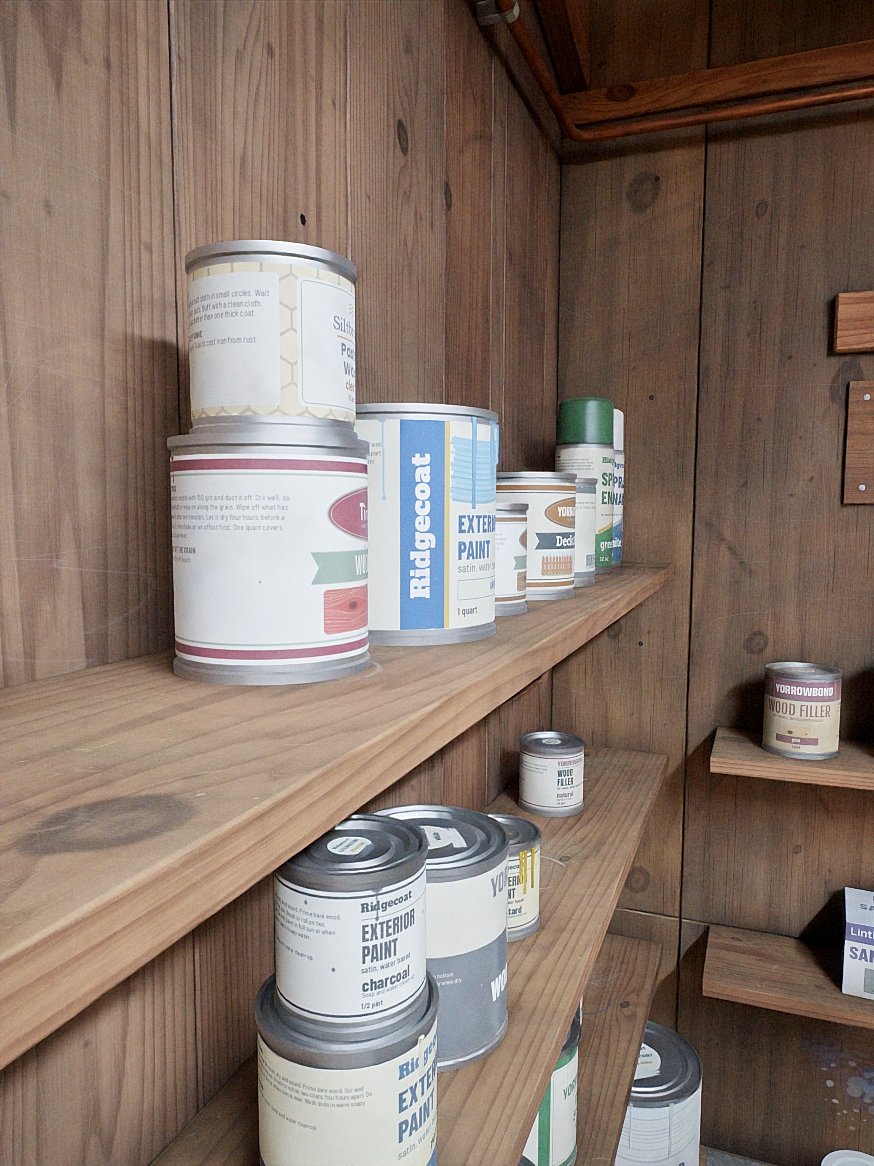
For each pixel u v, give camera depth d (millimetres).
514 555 558
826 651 1067
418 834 401
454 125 761
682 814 1153
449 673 359
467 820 561
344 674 350
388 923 363
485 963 499
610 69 1098
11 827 184
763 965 1047
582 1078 881
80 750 242
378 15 610
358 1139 359
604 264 1123
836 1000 973
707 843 1143
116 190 375
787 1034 1127
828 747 979
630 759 1108
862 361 1022
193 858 175
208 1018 464
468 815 565
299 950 364
